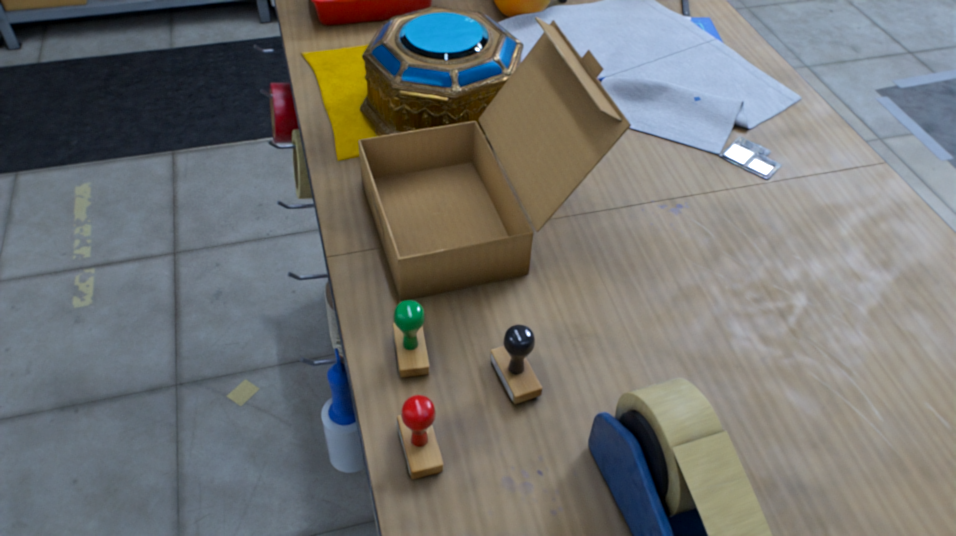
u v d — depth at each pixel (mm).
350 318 832
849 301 871
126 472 1681
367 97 1076
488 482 706
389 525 675
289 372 1873
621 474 667
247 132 2504
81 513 1614
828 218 966
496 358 780
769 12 3159
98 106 2575
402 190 972
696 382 789
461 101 969
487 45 1002
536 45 913
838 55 2947
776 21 3110
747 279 890
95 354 1892
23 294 2015
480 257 838
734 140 1070
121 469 1685
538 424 749
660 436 613
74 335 1929
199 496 1648
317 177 989
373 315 836
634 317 846
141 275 2073
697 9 1318
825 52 2959
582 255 908
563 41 871
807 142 1071
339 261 889
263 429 1764
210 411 1792
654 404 624
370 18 1246
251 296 2034
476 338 819
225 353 1906
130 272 2079
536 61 906
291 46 1199
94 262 2100
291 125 1274
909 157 2528
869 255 923
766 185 1006
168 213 2240
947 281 897
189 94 2638
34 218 2209
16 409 1780
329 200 960
